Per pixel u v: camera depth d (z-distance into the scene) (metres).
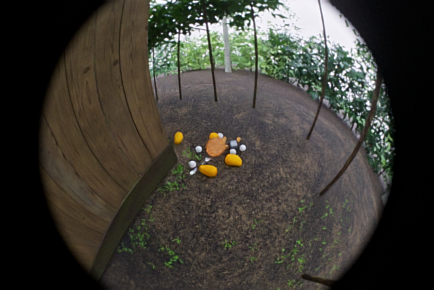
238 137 0.856
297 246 0.218
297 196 0.474
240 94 1.729
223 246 0.344
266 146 0.810
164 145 0.591
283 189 0.537
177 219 0.454
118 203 0.296
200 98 1.635
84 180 0.101
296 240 0.256
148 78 0.338
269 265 0.191
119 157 0.318
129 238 0.263
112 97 0.208
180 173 0.675
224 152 0.792
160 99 1.936
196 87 2.255
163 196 0.549
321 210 0.314
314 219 0.299
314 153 0.701
